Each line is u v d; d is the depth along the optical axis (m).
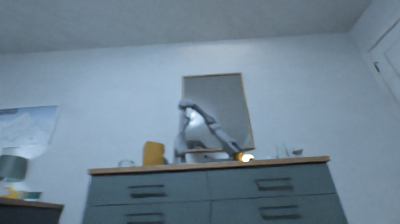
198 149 1.681
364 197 1.475
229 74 2.046
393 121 1.752
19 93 2.066
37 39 2.189
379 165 1.580
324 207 1.013
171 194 1.072
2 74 2.201
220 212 1.022
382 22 1.875
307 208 1.014
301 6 1.989
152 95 1.986
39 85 2.106
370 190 1.496
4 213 1.079
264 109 1.861
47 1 1.831
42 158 1.719
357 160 1.605
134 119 1.866
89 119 1.885
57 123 1.878
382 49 1.891
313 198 1.035
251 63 2.131
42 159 1.715
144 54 2.257
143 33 2.186
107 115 1.898
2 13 1.911
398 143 1.657
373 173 1.553
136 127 1.826
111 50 2.310
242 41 2.293
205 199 1.054
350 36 2.263
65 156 1.719
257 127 1.778
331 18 2.125
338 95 1.901
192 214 1.022
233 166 1.117
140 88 2.033
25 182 1.627
